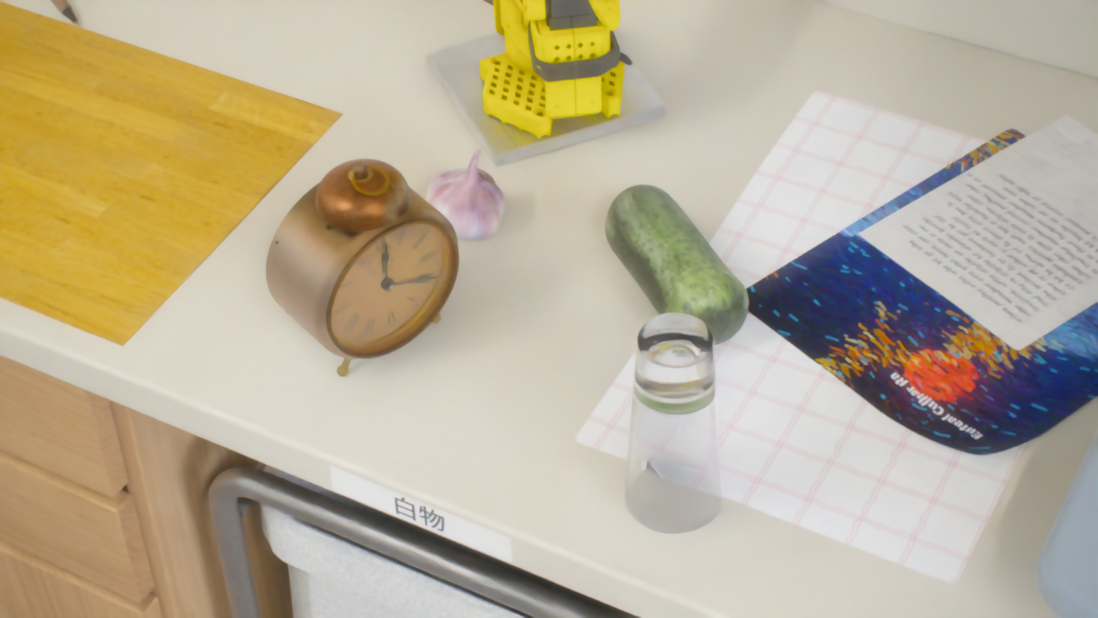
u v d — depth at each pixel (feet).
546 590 4.525
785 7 5.292
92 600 5.239
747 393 4.301
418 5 5.357
